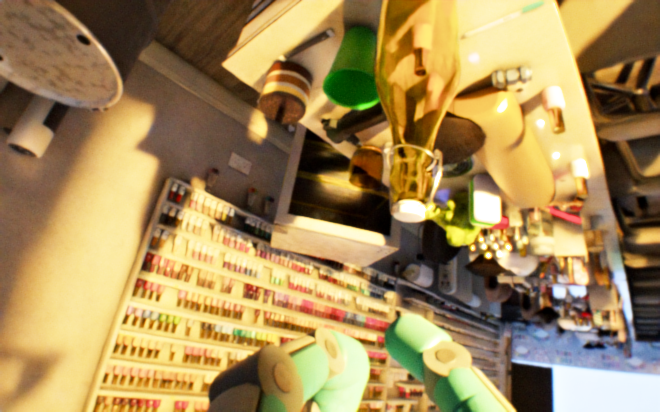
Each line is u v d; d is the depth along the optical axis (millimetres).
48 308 1191
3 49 787
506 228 932
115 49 747
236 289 1772
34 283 1176
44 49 761
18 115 1230
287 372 82
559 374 4100
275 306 1928
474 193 765
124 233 1439
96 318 1299
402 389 2593
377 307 2515
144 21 840
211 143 1834
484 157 608
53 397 1140
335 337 117
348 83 499
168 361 1458
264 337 1765
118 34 747
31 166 1236
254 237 1831
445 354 111
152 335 1377
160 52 1692
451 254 1621
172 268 1494
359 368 116
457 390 97
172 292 1534
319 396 116
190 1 1417
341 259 1581
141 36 851
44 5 627
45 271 1208
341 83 495
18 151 1130
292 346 94
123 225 1442
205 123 1830
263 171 2056
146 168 1560
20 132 1071
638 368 3526
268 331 1779
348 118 640
